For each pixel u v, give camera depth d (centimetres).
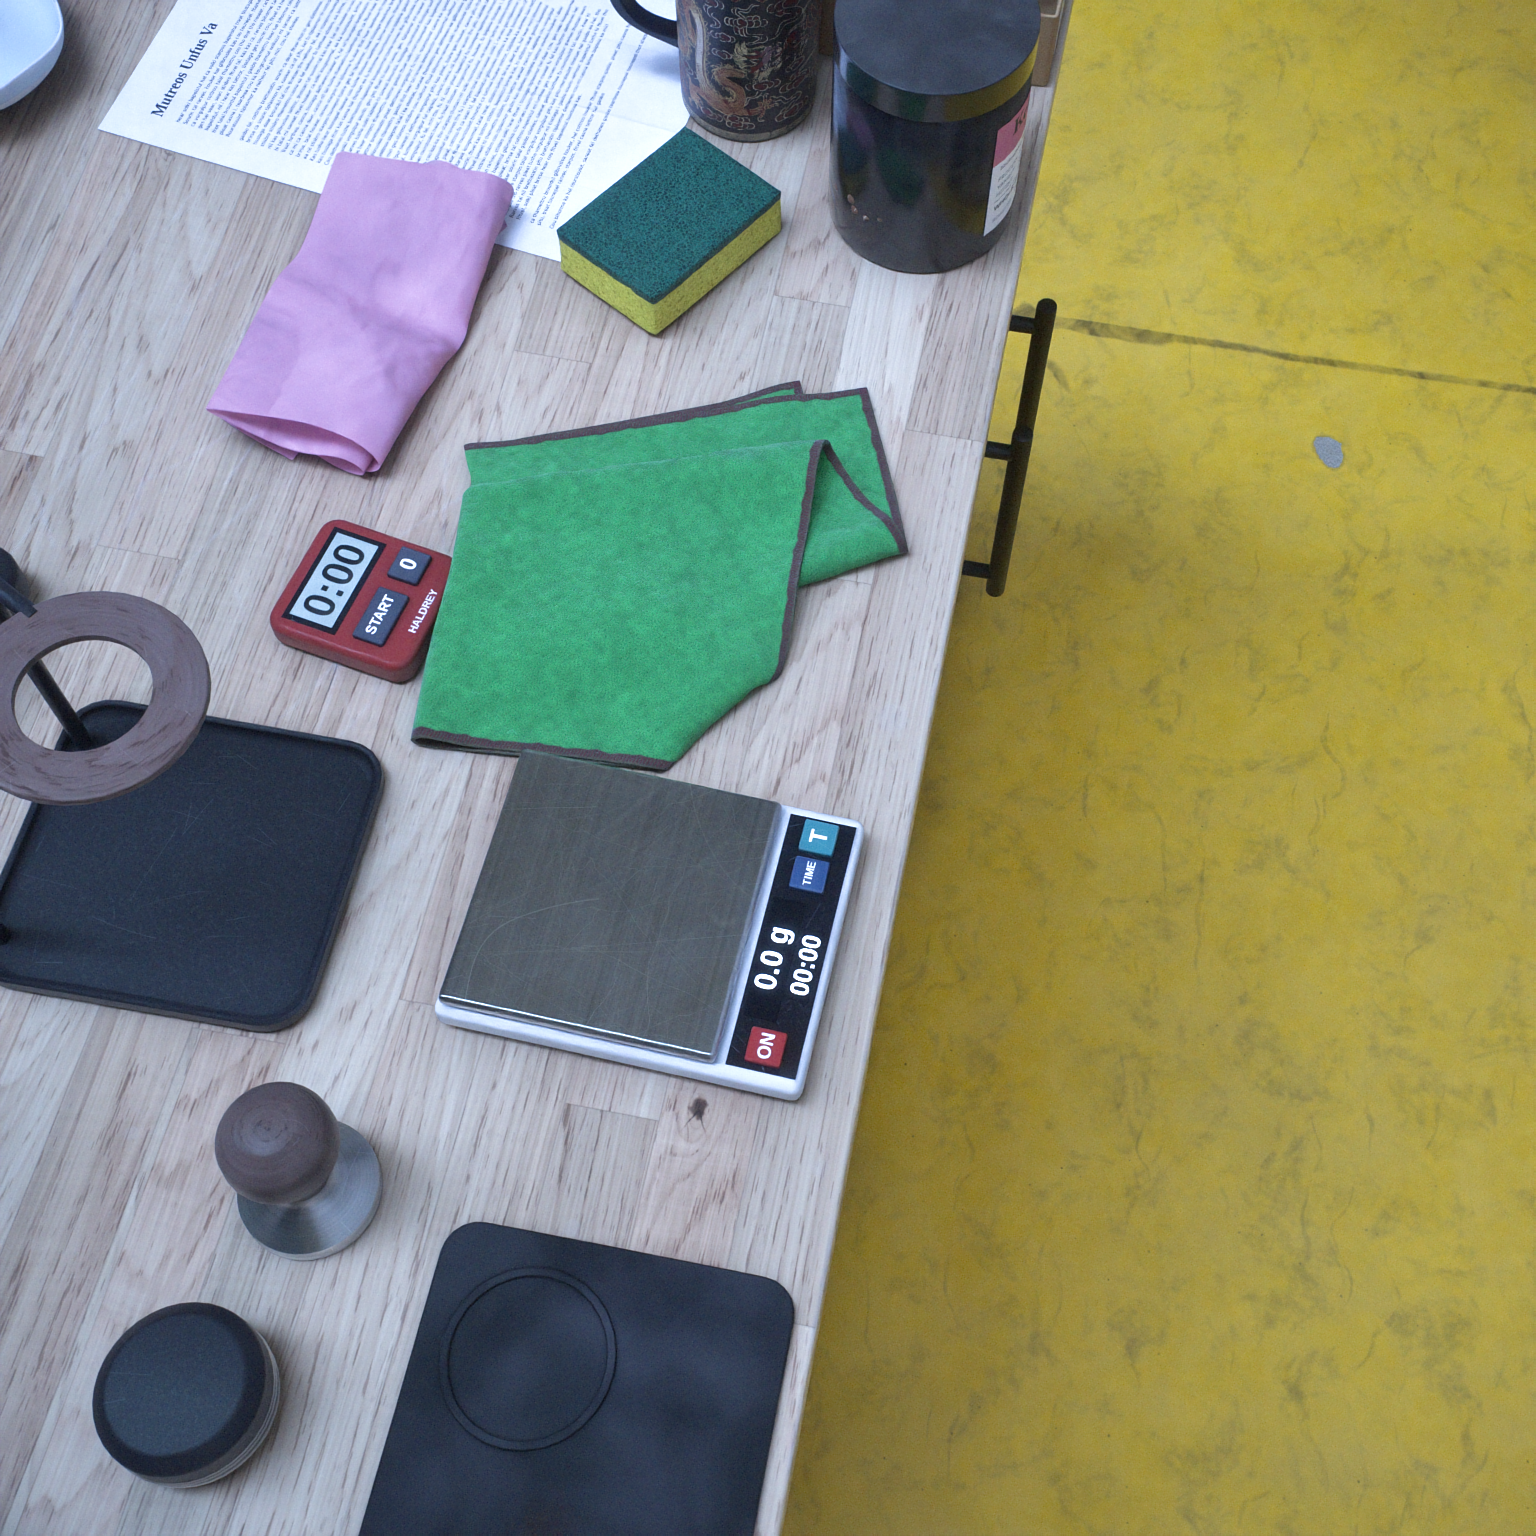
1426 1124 186.3
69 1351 86.6
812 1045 91.0
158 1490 84.2
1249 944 194.0
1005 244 113.6
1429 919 195.3
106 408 108.2
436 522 105.2
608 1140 90.6
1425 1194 183.5
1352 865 197.7
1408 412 221.7
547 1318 86.7
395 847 96.9
